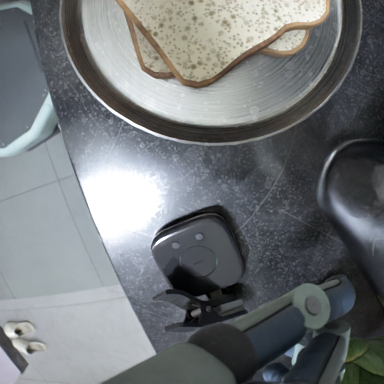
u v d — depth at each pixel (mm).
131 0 134
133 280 209
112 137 182
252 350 61
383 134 177
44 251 1150
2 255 1169
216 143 165
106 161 186
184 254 187
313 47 162
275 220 194
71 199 1084
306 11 134
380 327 222
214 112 175
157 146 183
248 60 166
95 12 159
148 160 185
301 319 70
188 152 184
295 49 151
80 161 186
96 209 195
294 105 171
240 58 142
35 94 745
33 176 1064
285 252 200
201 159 185
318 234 196
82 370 1353
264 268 204
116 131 181
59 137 1023
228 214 194
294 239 197
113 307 1212
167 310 215
